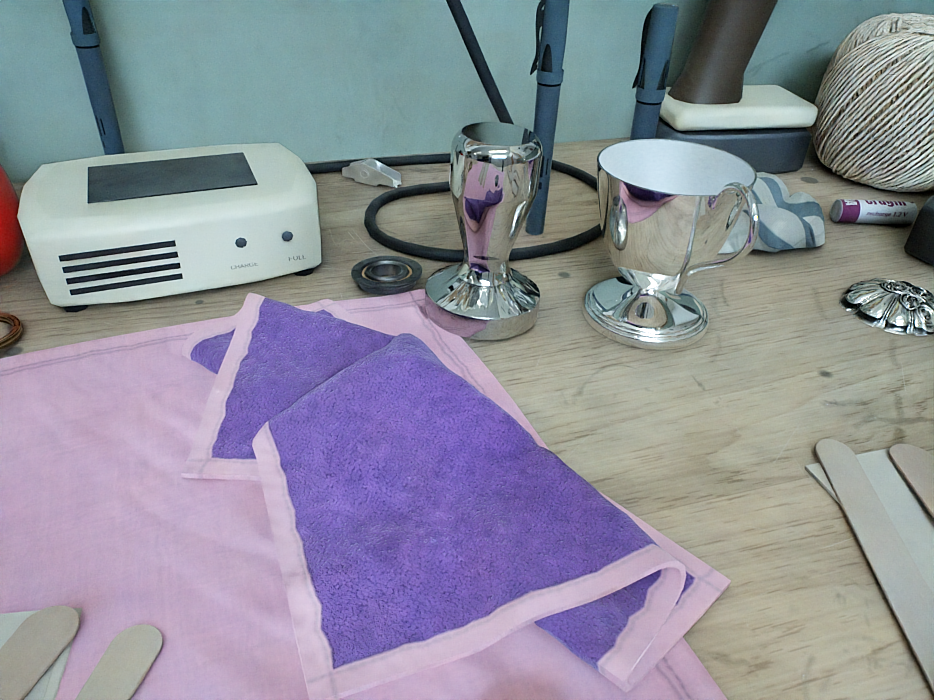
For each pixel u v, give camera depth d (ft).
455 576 0.751
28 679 0.651
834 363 1.129
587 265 1.366
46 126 1.554
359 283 1.236
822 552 0.824
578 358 1.117
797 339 1.181
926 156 1.611
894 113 1.584
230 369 0.993
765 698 0.680
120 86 1.554
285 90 1.657
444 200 1.590
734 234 1.417
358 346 1.053
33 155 1.578
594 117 1.929
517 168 1.017
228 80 1.610
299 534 0.797
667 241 1.036
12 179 1.592
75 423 0.953
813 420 1.014
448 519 0.806
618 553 0.753
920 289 1.257
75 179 1.234
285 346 1.036
